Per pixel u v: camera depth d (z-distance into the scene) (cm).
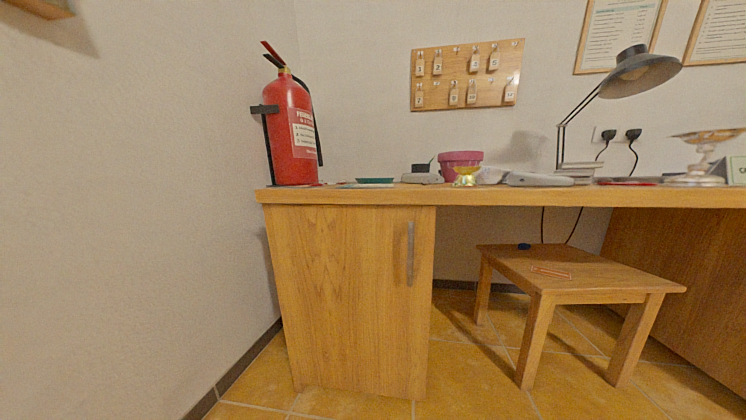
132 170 39.8
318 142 81.1
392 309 47.6
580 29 78.2
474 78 86.0
